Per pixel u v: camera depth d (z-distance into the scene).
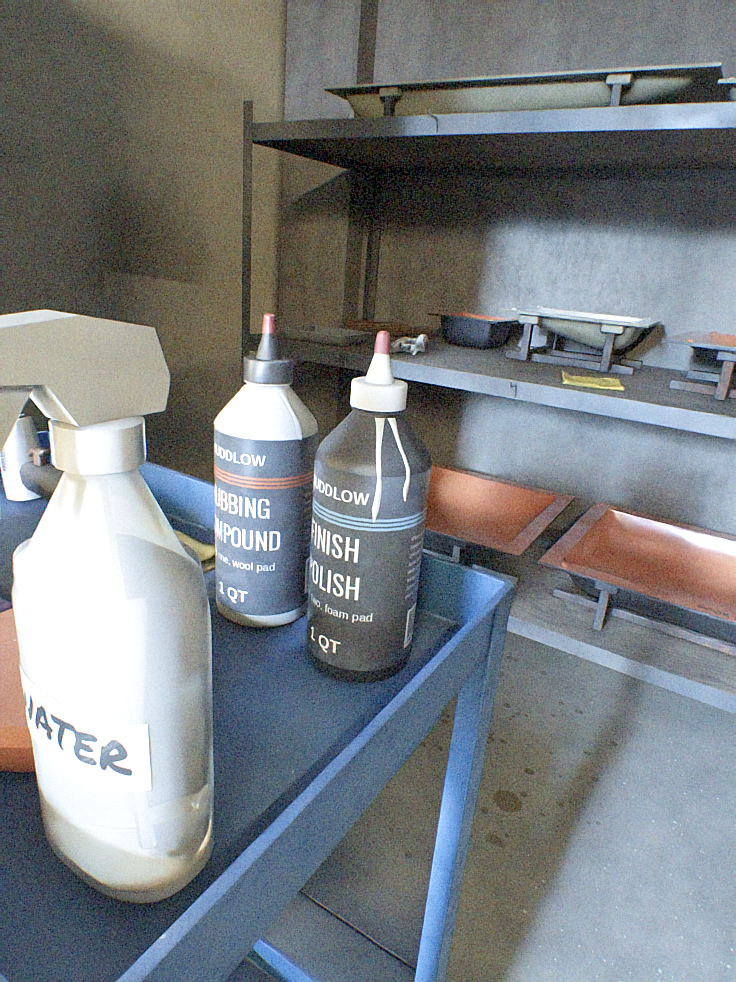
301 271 2.819
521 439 2.618
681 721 1.742
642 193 2.162
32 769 0.373
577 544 2.051
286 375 0.497
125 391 0.260
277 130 1.915
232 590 0.534
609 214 2.232
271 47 2.533
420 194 2.582
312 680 0.482
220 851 0.339
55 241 1.991
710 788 1.515
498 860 1.288
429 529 2.060
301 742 0.420
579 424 2.476
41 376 0.228
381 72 2.539
